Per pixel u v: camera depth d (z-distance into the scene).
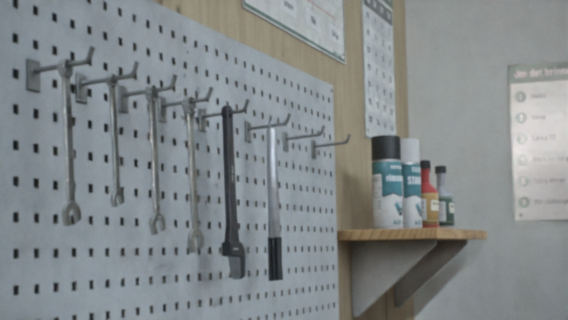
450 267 2.822
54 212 1.168
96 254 1.249
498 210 2.786
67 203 1.104
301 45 2.056
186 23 1.518
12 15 1.109
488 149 2.806
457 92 2.845
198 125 1.540
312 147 2.027
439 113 2.859
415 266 2.633
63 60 1.118
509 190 2.779
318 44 2.151
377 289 2.274
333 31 2.254
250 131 1.726
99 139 1.268
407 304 2.779
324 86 2.125
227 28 1.707
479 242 2.799
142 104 1.377
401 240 2.262
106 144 1.284
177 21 1.489
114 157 1.206
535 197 2.752
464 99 2.837
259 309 1.734
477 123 2.821
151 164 1.299
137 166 1.358
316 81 2.077
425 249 2.242
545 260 2.735
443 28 2.870
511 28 2.805
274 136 1.699
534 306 2.738
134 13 1.368
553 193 2.736
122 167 1.319
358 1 2.463
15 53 1.111
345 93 2.326
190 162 1.402
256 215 1.741
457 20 2.858
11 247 1.088
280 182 1.856
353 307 2.290
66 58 1.123
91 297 1.234
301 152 1.971
